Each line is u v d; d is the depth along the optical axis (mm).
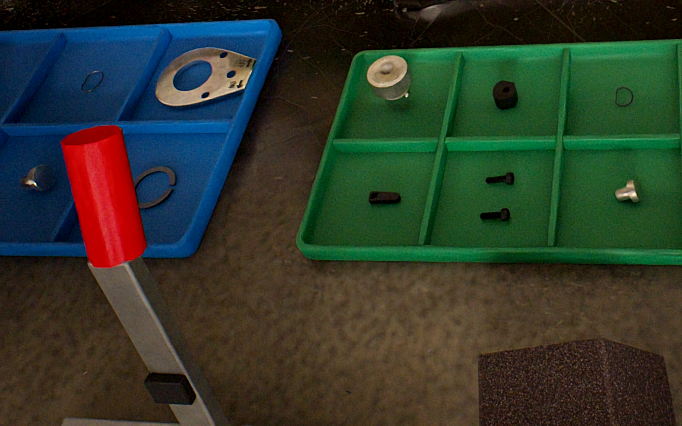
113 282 216
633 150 367
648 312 319
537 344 317
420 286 342
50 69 468
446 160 380
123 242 211
